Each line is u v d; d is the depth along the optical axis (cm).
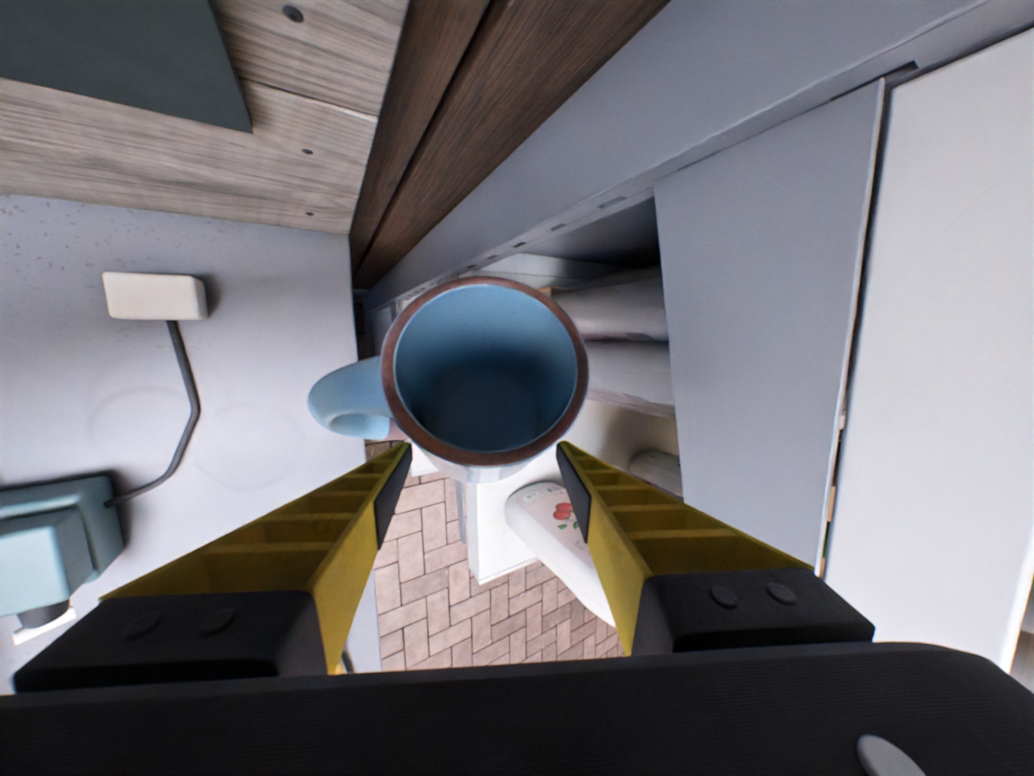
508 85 18.0
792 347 11.4
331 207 29.4
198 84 13.5
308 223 33.6
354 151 20.2
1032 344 7.8
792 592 6.4
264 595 6.0
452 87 19.1
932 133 8.8
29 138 18.3
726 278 13.1
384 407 12.8
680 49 12.7
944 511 9.1
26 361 28.3
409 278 53.6
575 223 21.5
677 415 15.4
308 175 23.2
